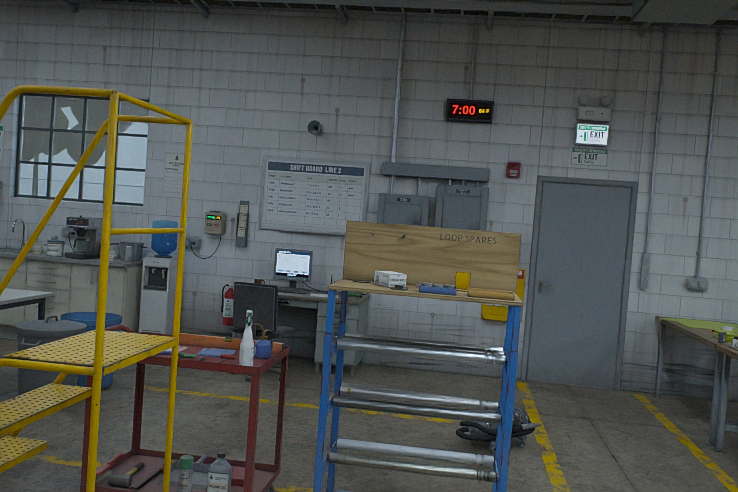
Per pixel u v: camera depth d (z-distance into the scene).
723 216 7.078
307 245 7.619
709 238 7.100
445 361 7.468
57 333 5.098
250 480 3.269
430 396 3.471
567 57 7.223
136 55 7.799
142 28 7.782
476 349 3.335
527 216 7.319
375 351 3.277
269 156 7.644
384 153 7.486
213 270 7.759
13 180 8.094
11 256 7.382
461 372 7.450
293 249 7.397
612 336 7.252
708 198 7.091
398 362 7.531
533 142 7.290
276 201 7.631
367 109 7.496
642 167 7.162
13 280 7.430
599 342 7.270
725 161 7.061
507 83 7.306
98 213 7.908
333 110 7.542
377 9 7.266
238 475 3.631
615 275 7.231
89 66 7.871
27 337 5.086
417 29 7.406
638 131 7.157
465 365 7.443
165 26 7.748
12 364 2.357
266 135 7.641
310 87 7.566
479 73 7.339
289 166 7.602
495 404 3.436
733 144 7.047
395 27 7.434
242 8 7.550
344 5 7.172
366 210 7.528
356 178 7.515
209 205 7.744
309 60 7.559
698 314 7.135
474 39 7.308
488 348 3.430
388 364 7.545
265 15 7.605
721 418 5.358
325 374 3.233
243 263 7.714
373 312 7.550
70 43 7.892
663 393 7.199
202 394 5.868
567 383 7.322
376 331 7.551
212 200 7.738
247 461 3.268
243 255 7.711
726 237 7.080
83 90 2.298
